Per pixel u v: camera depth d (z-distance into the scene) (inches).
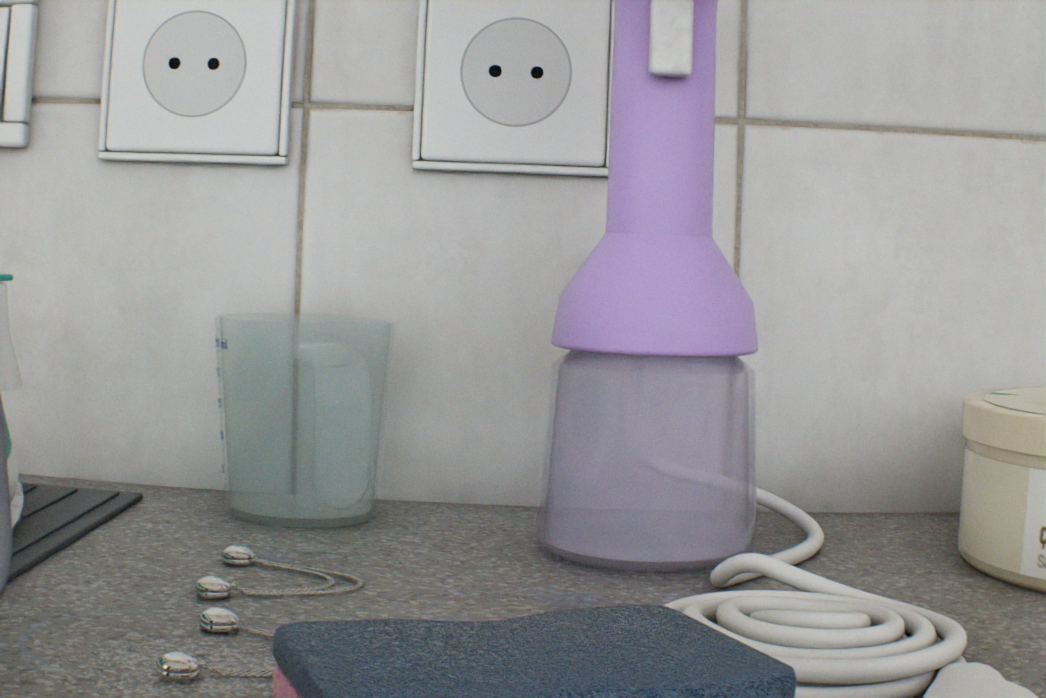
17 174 26.17
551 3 25.95
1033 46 26.42
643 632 11.99
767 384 26.32
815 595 17.28
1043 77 26.42
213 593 17.77
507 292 26.27
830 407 26.33
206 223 26.21
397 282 26.25
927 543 23.21
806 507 26.31
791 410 26.32
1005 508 20.07
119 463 26.16
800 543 23.22
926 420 26.35
